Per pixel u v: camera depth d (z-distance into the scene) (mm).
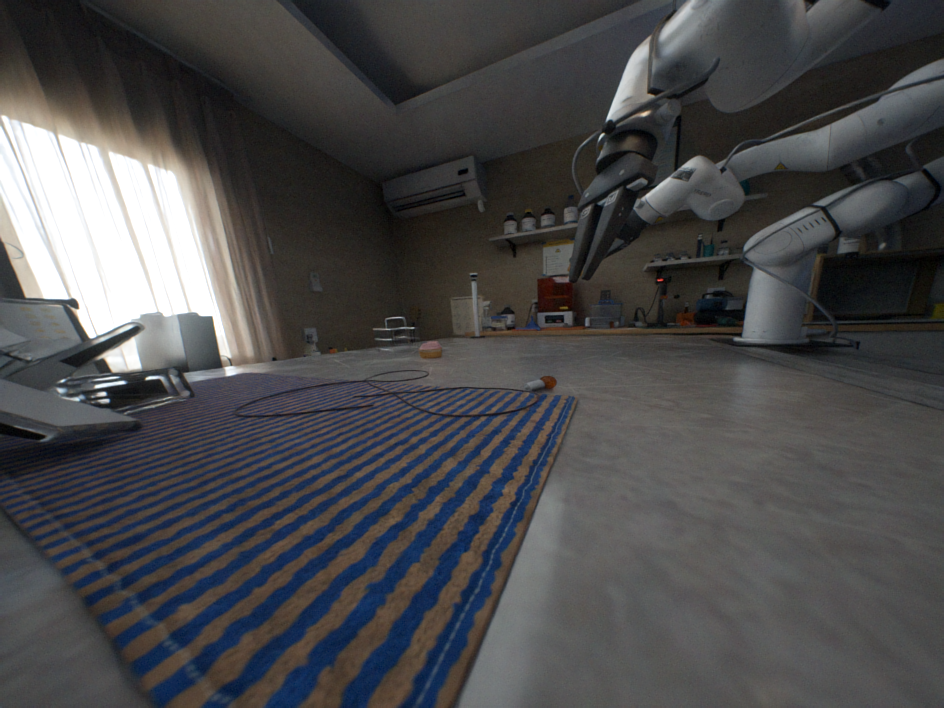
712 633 79
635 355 632
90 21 945
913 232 1317
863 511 125
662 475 158
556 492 146
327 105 1436
